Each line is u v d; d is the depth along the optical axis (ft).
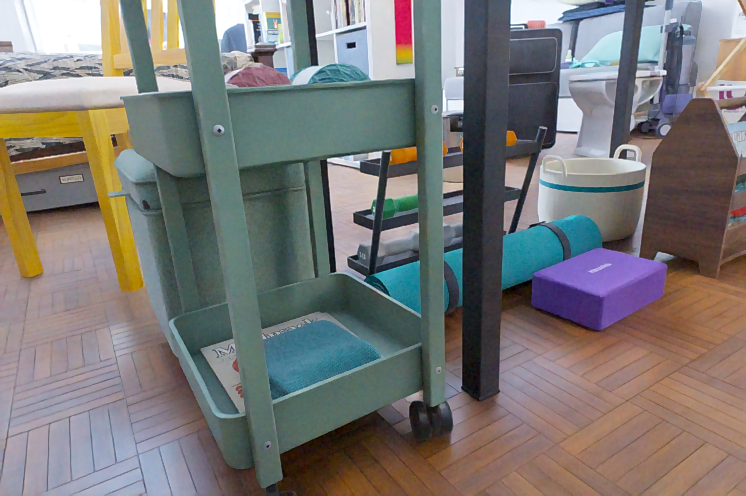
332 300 2.757
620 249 4.165
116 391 2.584
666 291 3.338
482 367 2.258
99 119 3.517
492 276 2.140
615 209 4.212
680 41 9.995
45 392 2.618
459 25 18.932
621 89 5.102
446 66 19.299
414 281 2.915
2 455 2.170
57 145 6.544
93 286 4.069
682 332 2.815
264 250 2.663
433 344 1.882
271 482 1.630
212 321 2.408
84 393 2.586
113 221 3.704
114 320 3.417
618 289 2.869
